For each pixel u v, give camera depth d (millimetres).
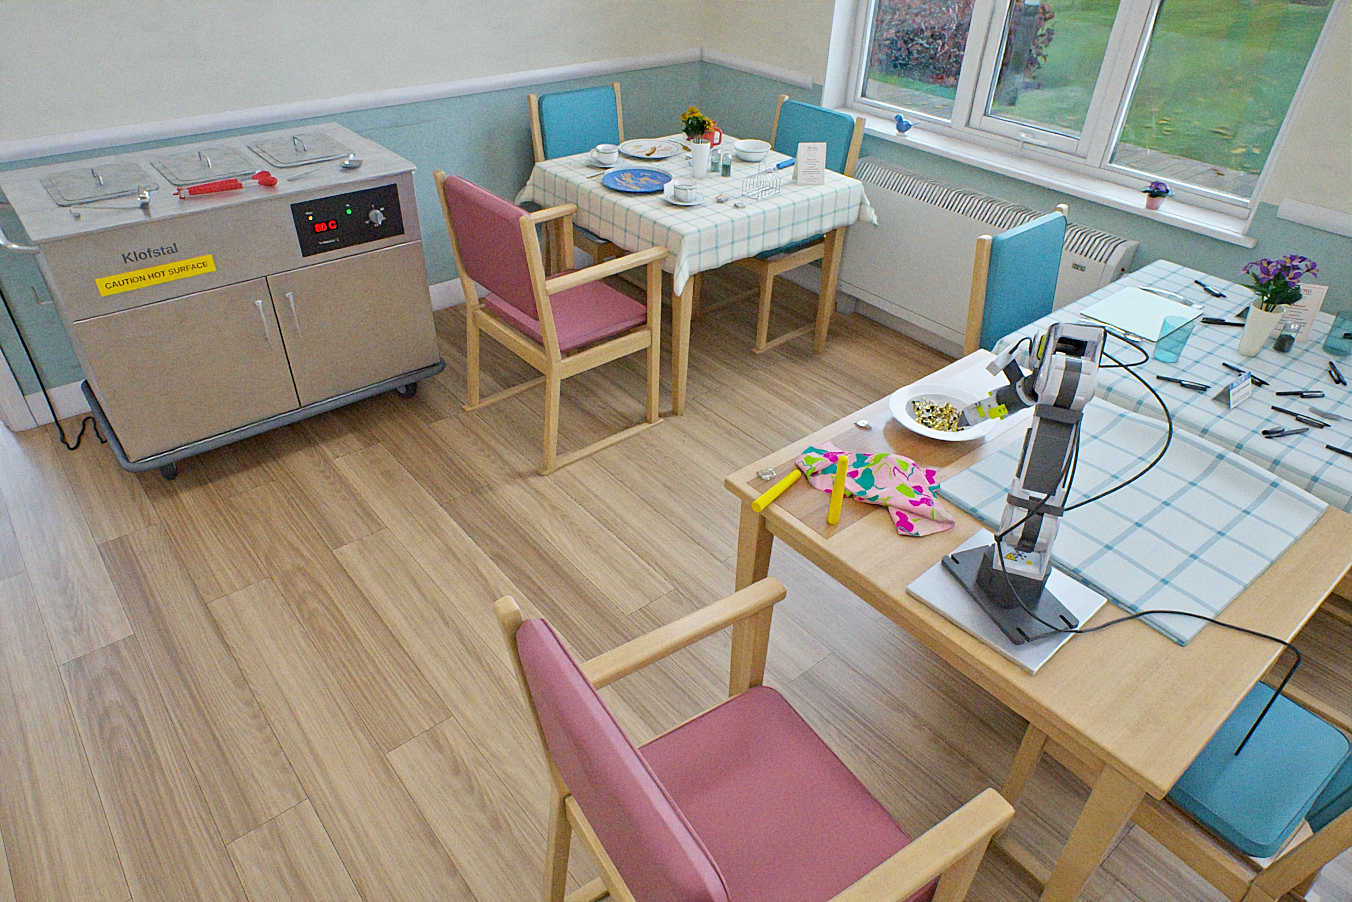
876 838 1401
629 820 975
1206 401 2012
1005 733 2129
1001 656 1362
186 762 1999
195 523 2683
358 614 2391
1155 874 1845
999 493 1699
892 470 1697
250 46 2977
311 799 1932
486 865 1819
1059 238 2602
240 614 2379
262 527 2676
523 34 3592
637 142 3539
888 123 3664
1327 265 2557
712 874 906
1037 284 2591
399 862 1819
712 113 4322
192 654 2259
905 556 1548
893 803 1964
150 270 2414
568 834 1576
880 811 1447
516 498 2829
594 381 3451
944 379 2070
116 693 2151
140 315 2452
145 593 2433
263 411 2824
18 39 2580
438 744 2057
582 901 1748
